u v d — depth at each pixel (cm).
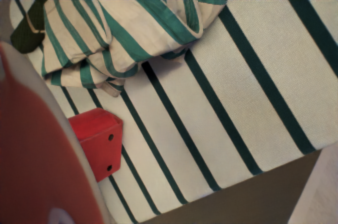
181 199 31.8
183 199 31.7
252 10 22.1
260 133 24.3
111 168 34.5
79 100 38.6
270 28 21.7
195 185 30.1
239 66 23.9
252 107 24.1
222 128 26.4
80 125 30.6
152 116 31.3
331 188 44.5
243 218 39.5
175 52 24.4
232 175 27.0
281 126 23.1
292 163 48.9
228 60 24.3
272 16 21.4
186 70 27.1
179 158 30.5
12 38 39.6
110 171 34.7
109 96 34.7
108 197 40.3
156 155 32.4
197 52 25.9
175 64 27.7
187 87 27.5
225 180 27.7
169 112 29.7
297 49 20.9
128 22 20.6
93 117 32.3
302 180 39.5
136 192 36.3
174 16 20.2
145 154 33.5
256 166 25.3
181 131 29.4
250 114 24.4
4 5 54.8
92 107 37.2
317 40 20.0
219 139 26.9
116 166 35.4
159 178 33.1
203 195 30.1
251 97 23.9
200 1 21.8
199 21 22.0
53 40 25.7
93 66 25.6
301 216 33.4
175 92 28.6
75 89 38.5
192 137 28.7
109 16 20.8
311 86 21.0
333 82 20.1
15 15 42.7
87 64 27.5
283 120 22.8
